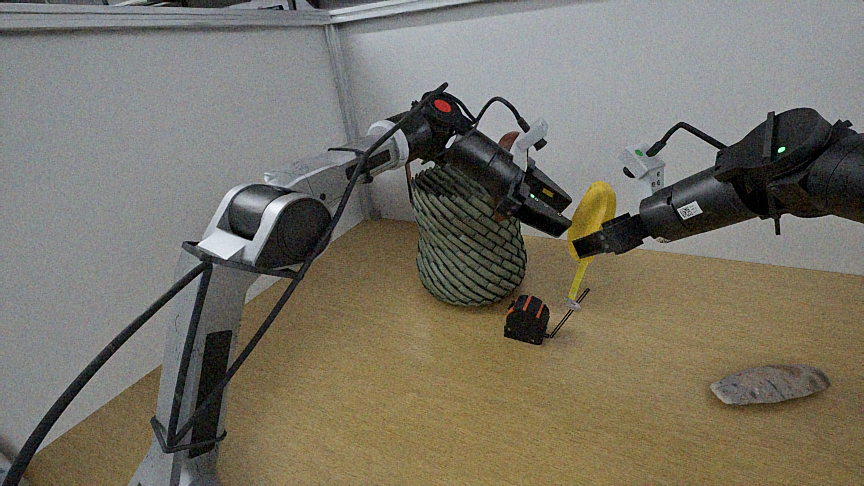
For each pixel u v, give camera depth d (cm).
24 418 58.9
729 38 70.9
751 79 72.3
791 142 27.7
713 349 65.8
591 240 46.3
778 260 84.6
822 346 64.0
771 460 48.8
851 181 23.7
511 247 77.7
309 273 102.5
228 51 80.4
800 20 65.9
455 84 97.8
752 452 49.9
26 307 57.4
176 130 73.2
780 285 79.0
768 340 66.3
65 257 60.8
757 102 73.5
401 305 85.8
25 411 58.9
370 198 128.5
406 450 54.9
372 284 94.7
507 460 52.2
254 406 64.7
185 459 30.1
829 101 69.0
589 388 61.2
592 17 78.6
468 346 72.3
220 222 33.8
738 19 69.2
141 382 72.4
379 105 110.6
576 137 91.0
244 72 84.3
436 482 50.5
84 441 61.8
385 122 42.2
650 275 86.5
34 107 55.4
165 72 70.2
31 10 51.8
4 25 49.8
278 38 91.1
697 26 72.1
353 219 126.4
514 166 48.1
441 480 50.7
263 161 91.8
